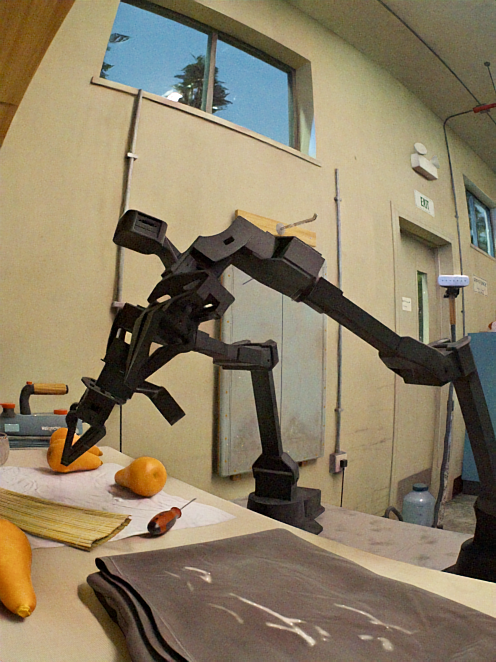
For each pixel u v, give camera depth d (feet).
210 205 5.674
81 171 4.525
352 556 1.508
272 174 6.440
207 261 1.553
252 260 1.653
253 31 6.455
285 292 1.727
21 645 0.791
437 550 2.479
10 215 4.001
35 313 4.177
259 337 5.872
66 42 4.292
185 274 1.393
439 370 1.651
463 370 1.685
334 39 7.933
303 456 6.323
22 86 1.235
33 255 4.174
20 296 4.076
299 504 2.987
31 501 1.841
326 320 6.772
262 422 2.999
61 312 4.364
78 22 4.370
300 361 6.356
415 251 10.164
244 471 5.604
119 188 4.835
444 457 5.953
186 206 5.431
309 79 7.327
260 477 3.114
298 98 7.539
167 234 5.241
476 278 11.592
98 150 4.657
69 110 4.397
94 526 1.660
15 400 3.987
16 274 4.051
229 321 5.562
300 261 1.587
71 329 4.430
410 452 9.660
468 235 11.455
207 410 5.502
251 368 2.673
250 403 5.720
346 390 7.319
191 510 2.044
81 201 4.530
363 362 7.665
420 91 9.930
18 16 0.881
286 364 6.172
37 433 3.485
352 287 7.553
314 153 7.176
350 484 7.334
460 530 7.918
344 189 7.592
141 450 4.880
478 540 1.943
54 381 4.277
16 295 4.048
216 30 6.372
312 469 6.708
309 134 7.285
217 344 2.341
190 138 5.499
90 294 4.585
